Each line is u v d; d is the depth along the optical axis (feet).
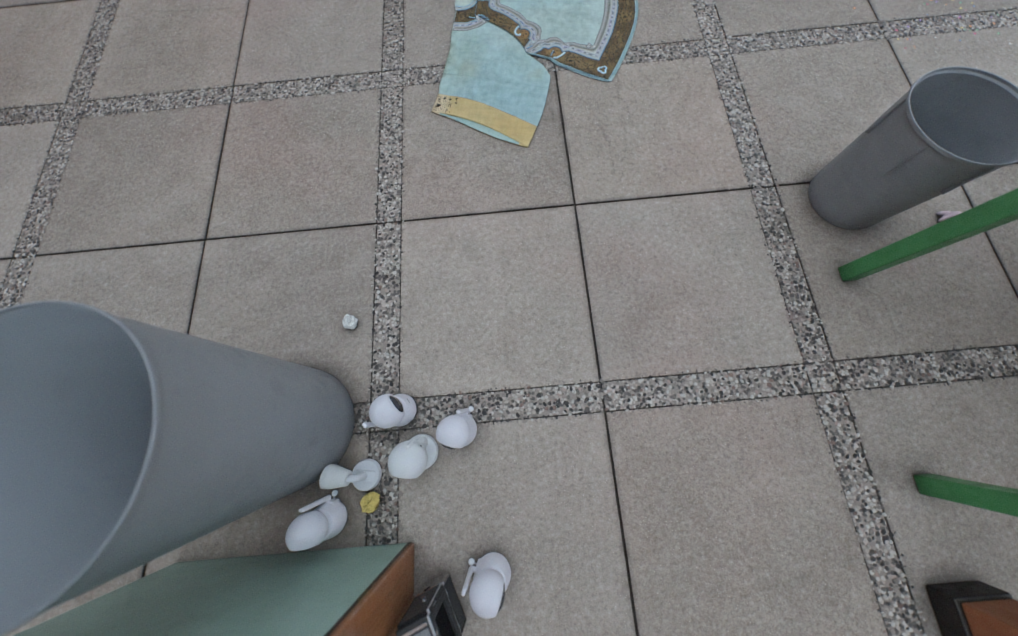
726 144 3.105
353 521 2.381
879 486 2.327
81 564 1.409
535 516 2.351
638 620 2.172
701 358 2.600
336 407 2.322
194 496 1.291
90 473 1.699
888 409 2.456
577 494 2.379
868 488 2.330
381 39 3.601
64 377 1.578
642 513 2.333
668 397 2.535
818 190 2.817
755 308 2.689
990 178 2.919
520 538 2.319
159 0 3.889
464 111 3.280
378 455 2.497
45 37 3.791
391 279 2.865
